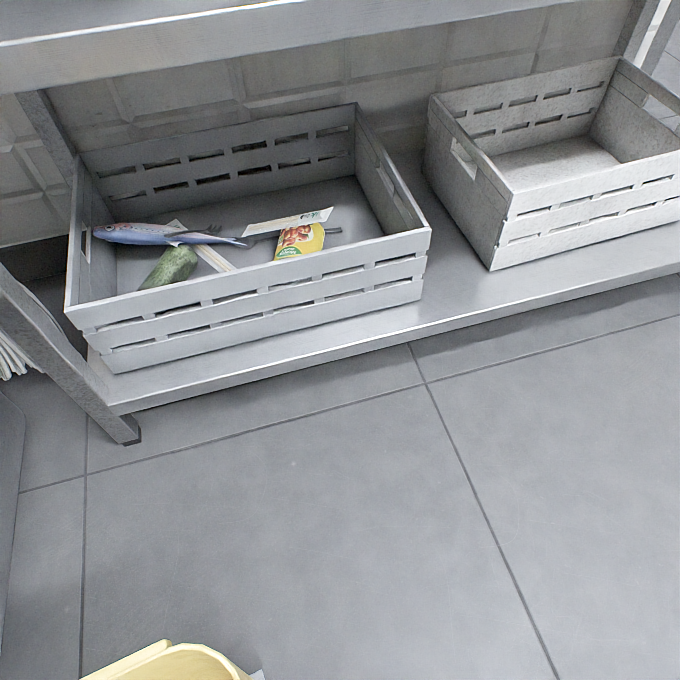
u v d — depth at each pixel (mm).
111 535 739
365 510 748
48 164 877
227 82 851
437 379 880
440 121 856
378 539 723
